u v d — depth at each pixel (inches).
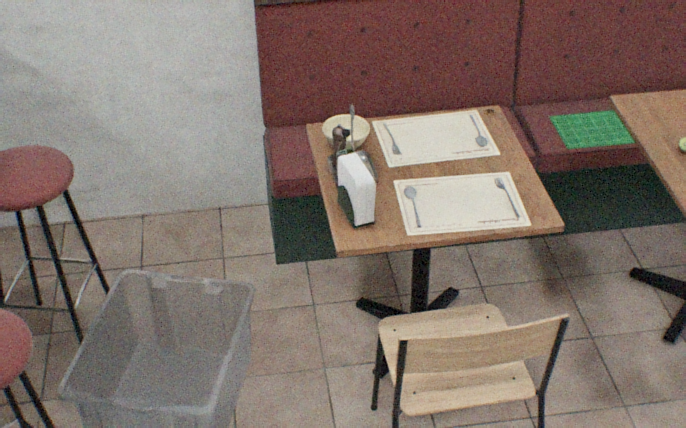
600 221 157.97
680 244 156.49
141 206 163.73
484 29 148.14
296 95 149.85
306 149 147.52
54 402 131.92
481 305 120.01
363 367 136.26
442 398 108.28
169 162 158.97
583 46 152.19
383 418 129.02
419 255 130.32
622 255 154.55
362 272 152.10
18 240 159.42
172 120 154.04
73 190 159.71
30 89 147.04
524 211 115.93
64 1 139.05
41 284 150.85
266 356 138.18
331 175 121.89
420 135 129.18
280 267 153.30
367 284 149.89
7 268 153.94
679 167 122.71
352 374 135.25
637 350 138.18
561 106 156.30
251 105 154.40
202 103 152.88
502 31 148.76
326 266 153.34
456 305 145.96
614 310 144.68
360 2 142.86
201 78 150.06
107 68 146.68
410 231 113.23
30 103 148.53
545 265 152.87
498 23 147.91
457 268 152.58
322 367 136.38
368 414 129.59
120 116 152.22
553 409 129.85
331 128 127.78
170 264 154.21
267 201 166.90
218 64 148.96
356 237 112.54
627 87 157.52
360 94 151.33
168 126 154.63
